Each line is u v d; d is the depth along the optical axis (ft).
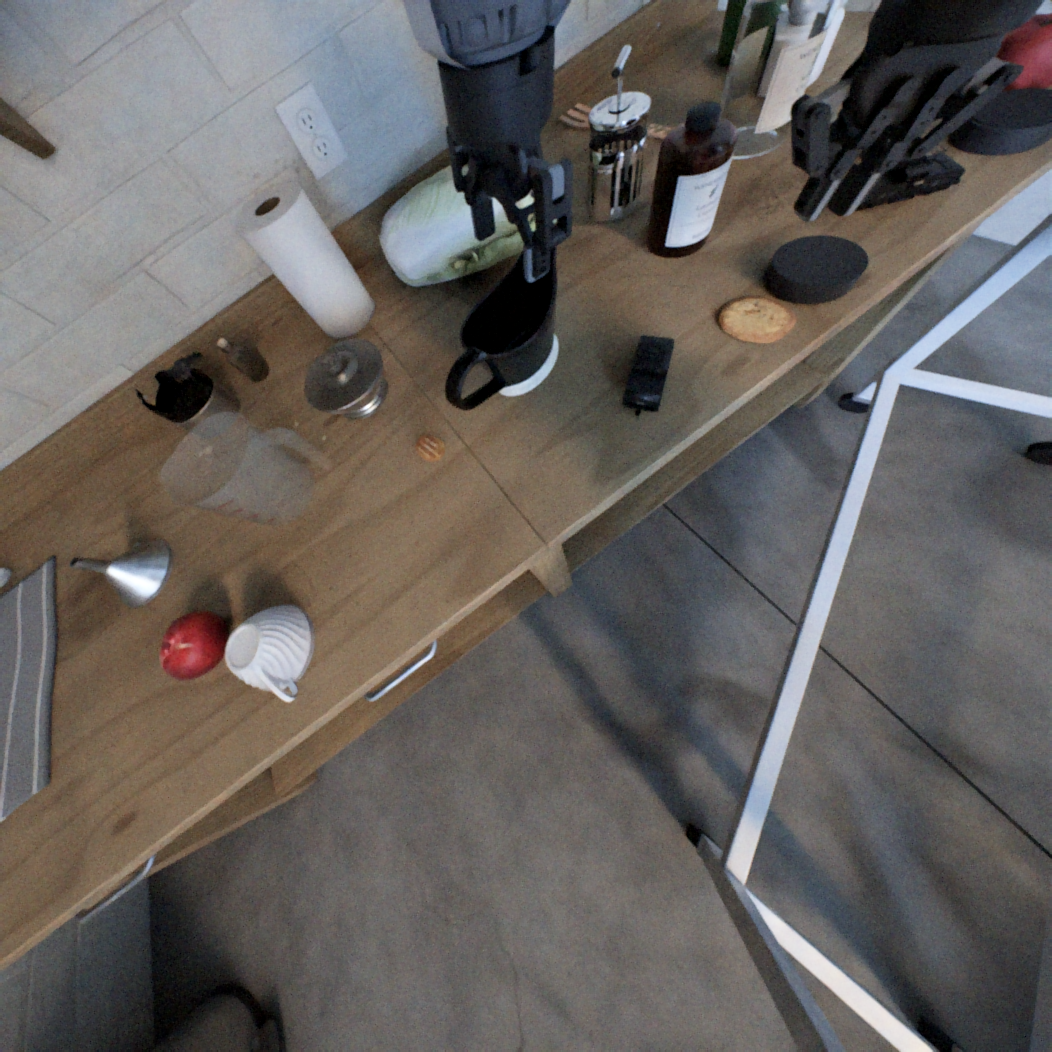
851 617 2.983
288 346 2.432
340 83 1.941
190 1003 3.184
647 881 2.690
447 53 0.742
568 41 2.382
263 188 2.068
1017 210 3.727
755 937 1.738
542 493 1.437
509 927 2.800
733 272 1.620
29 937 1.291
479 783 3.246
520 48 0.744
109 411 2.360
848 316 1.380
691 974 2.448
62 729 1.636
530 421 1.600
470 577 1.377
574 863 2.845
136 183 1.803
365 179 2.299
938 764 2.520
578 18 2.311
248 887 3.430
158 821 1.332
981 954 2.163
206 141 1.829
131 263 1.992
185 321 2.309
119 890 1.567
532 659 3.545
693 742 2.942
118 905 3.444
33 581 2.135
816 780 2.656
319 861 3.351
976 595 2.822
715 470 3.796
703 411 1.386
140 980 3.274
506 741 3.321
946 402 3.439
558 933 2.710
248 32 1.667
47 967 2.931
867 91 0.893
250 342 2.530
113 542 2.095
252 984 3.113
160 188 1.858
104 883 1.296
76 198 1.733
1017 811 2.341
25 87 1.471
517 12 0.658
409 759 3.490
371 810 3.403
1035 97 1.438
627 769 2.991
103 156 1.691
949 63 0.855
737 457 3.786
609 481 1.377
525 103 0.802
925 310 3.860
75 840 1.394
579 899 2.753
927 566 2.979
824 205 1.102
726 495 3.661
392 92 2.089
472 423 1.691
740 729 2.893
